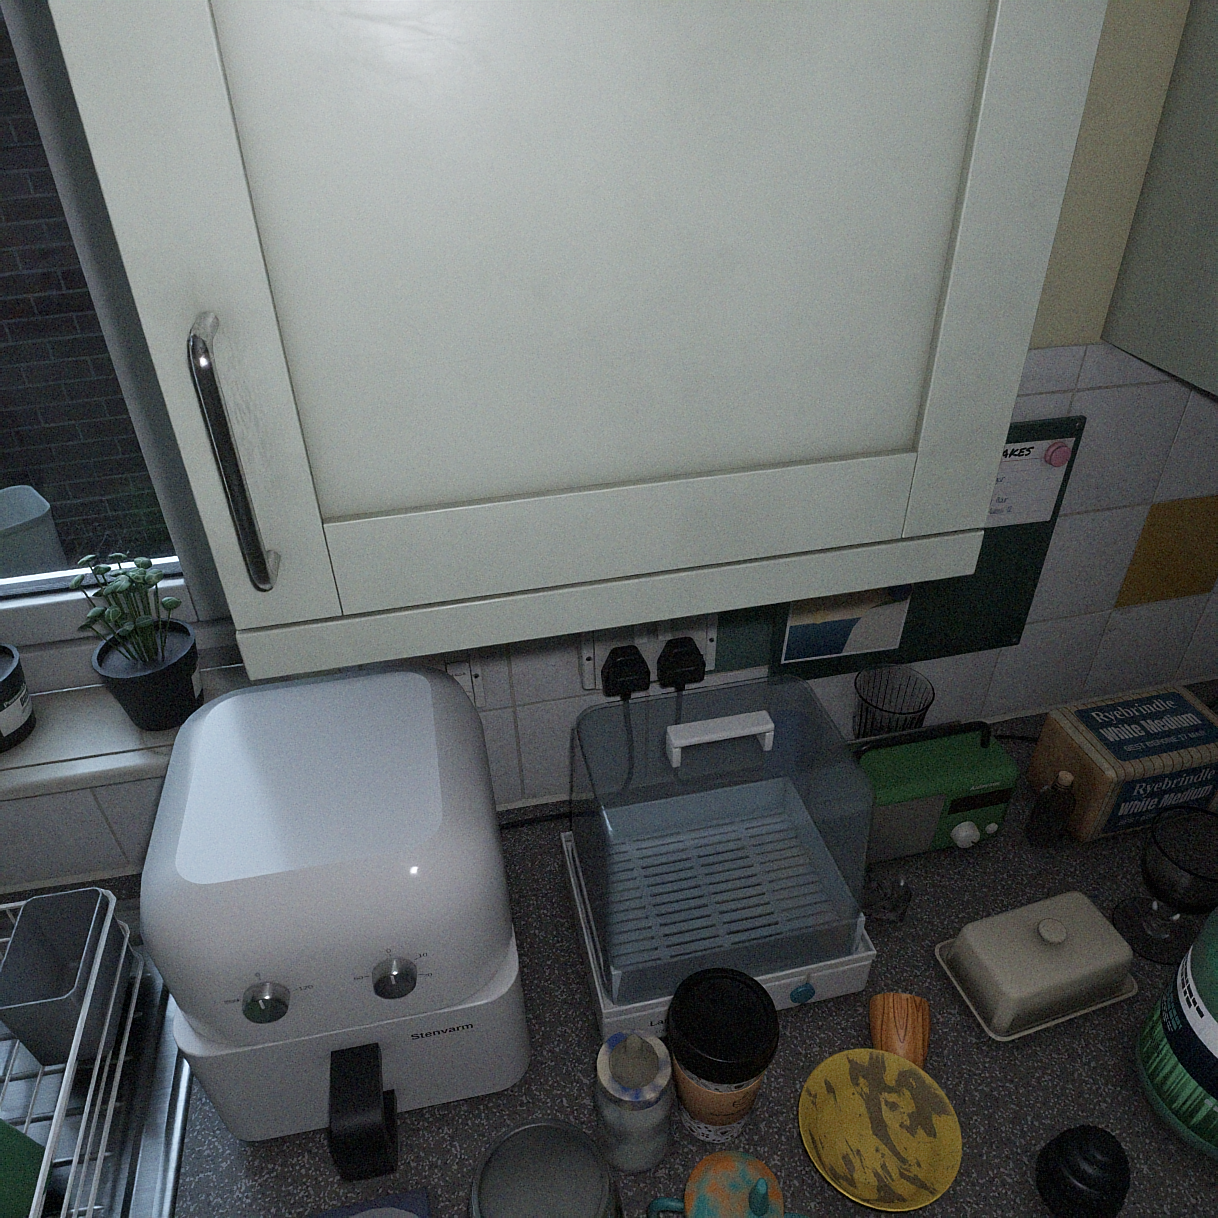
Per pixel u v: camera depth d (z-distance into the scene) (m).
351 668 0.905
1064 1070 0.782
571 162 0.405
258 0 0.346
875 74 0.410
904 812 0.927
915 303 0.481
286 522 0.467
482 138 0.392
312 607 0.499
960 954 0.845
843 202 0.442
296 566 0.483
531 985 0.870
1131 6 0.705
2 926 0.929
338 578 0.492
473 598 0.524
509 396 0.463
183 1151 0.743
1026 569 1.017
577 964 0.888
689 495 0.511
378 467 0.469
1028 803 1.045
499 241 0.418
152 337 0.401
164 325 0.400
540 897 0.956
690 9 0.380
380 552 0.489
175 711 0.925
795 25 0.392
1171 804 0.975
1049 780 1.016
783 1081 0.785
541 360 0.455
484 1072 0.735
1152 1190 0.696
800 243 0.449
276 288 0.409
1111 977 0.813
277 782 0.678
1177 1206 0.685
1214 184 0.721
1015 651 1.104
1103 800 0.943
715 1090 0.676
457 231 0.412
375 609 0.509
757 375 0.486
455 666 0.888
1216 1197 0.688
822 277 0.462
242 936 0.592
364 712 0.743
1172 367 0.796
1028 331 0.496
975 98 0.424
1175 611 1.128
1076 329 0.869
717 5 0.381
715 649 0.950
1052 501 0.967
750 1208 0.615
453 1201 0.710
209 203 0.376
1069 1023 0.819
